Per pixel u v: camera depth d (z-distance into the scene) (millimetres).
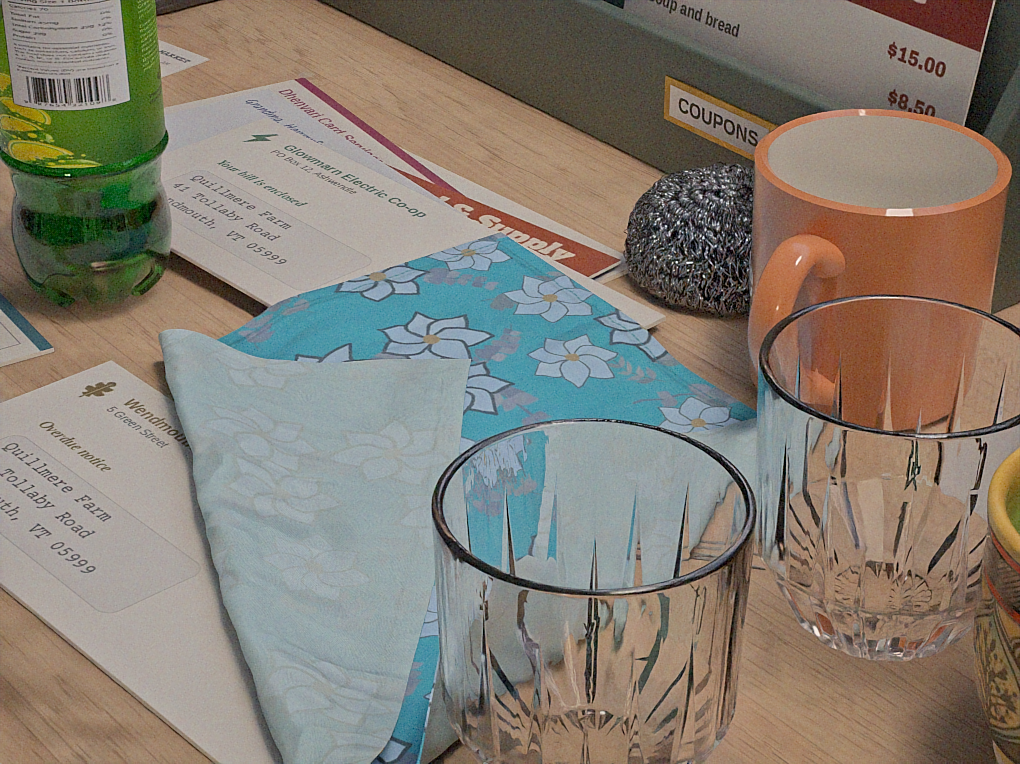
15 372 824
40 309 867
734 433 768
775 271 737
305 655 658
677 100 951
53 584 704
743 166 901
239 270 874
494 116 1030
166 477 758
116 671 665
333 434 782
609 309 850
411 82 1065
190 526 732
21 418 792
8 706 654
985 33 859
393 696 649
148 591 701
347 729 620
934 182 812
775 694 659
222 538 706
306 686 639
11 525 733
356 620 684
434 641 676
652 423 790
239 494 730
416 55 1095
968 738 642
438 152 995
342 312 844
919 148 810
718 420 792
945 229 743
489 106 1040
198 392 783
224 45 1106
